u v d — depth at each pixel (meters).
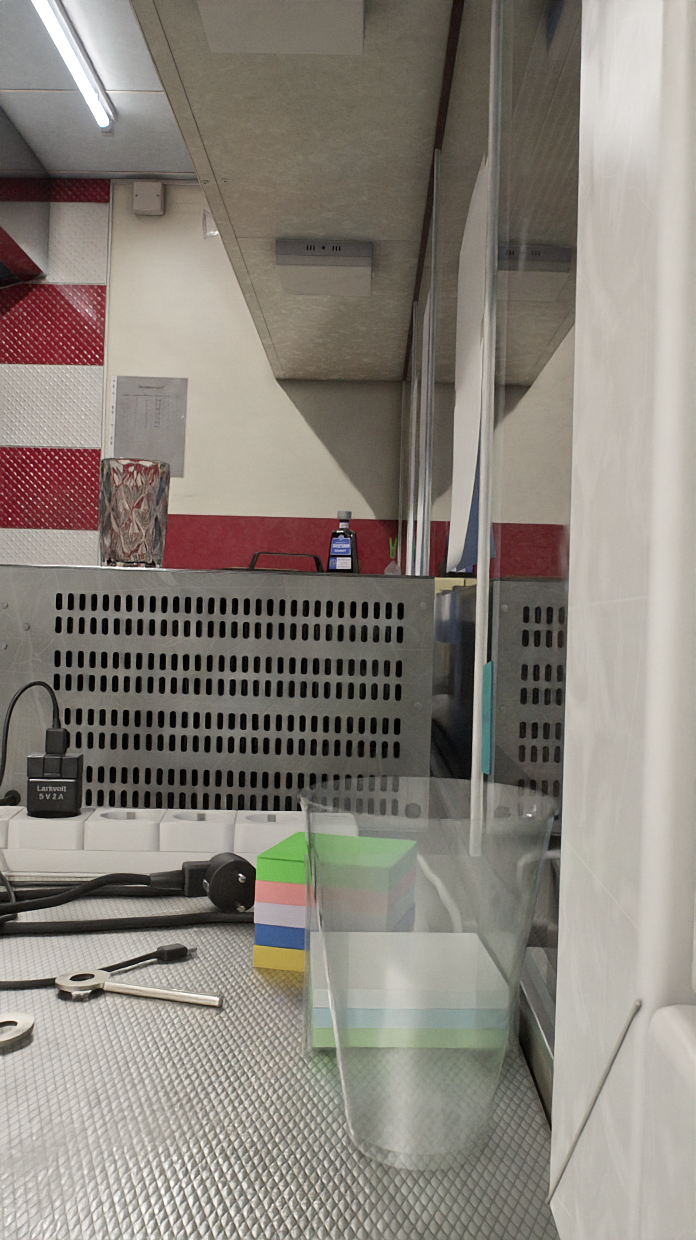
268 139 1.625
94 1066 0.458
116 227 3.285
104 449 3.283
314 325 2.662
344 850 0.620
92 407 3.276
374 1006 0.482
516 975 0.528
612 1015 0.213
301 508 3.274
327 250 2.058
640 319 0.207
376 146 1.640
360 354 2.941
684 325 0.192
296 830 0.798
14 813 0.807
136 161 3.152
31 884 0.757
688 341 0.191
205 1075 0.453
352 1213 0.349
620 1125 0.203
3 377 3.280
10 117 2.882
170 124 2.906
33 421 3.279
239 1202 0.354
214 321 3.279
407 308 2.494
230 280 3.279
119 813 0.833
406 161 1.691
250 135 1.613
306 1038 0.497
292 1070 0.461
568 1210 0.249
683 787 0.191
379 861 0.594
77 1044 0.481
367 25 1.301
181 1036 0.494
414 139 1.612
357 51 1.269
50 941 0.631
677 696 0.191
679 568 0.191
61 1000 0.535
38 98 2.771
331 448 3.273
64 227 3.279
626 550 0.213
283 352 2.942
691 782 0.191
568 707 0.270
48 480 3.278
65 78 2.662
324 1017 0.480
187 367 3.280
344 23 1.208
